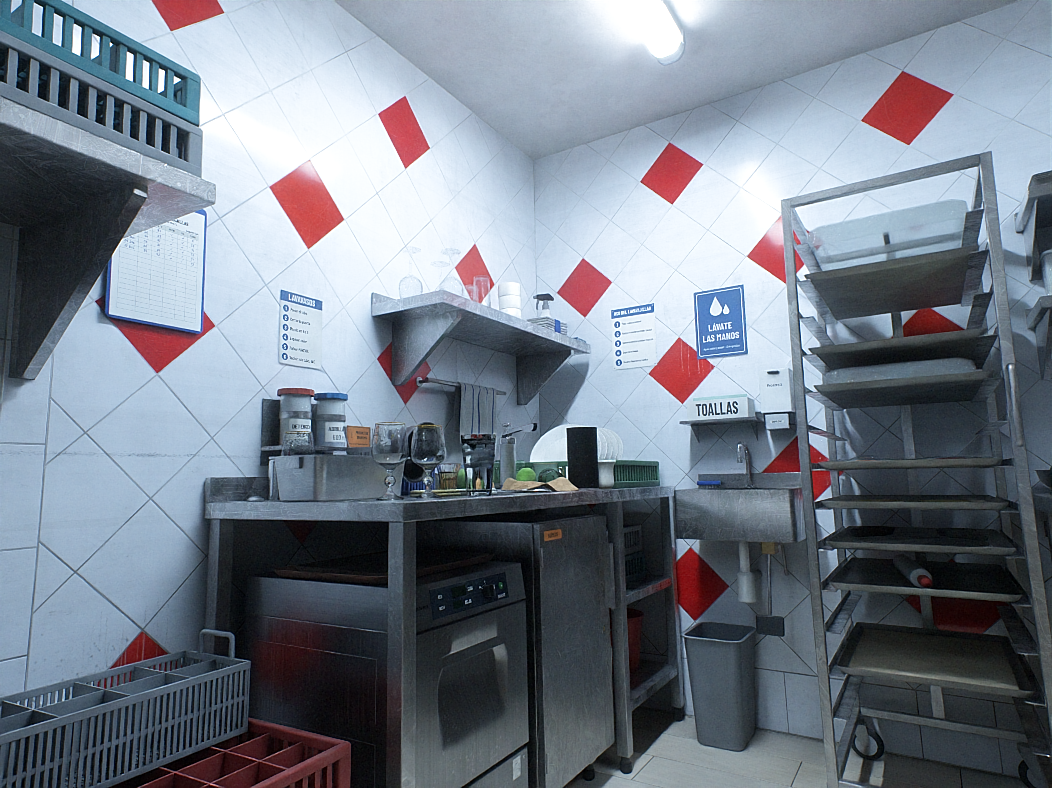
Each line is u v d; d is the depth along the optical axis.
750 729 2.316
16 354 1.307
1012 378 1.528
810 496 1.772
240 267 1.754
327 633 1.448
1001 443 2.136
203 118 1.703
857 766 2.111
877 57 2.445
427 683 1.366
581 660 1.920
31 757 0.987
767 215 2.593
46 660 1.311
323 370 1.965
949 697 2.144
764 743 2.292
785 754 2.202
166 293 1.562
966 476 2.175
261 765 1.145
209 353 1.656
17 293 1.317
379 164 2.258
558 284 3.067
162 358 1.554
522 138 3.011
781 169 2.583
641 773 2.074
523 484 1.912
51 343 1.267
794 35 2.363
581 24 2.274
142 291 1.515
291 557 1.813
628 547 2.490
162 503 1.525
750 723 2.319
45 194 1.185
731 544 2.541
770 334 2.542
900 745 2.201
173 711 1.238
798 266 2.513
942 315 2.255
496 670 1.615
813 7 2.227
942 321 2.252
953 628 2.155
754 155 2.644
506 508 1.579
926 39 2.367
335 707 1.412
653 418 2.757
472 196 2.730
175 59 1.653
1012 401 1.527
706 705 2.275
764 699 2.428
